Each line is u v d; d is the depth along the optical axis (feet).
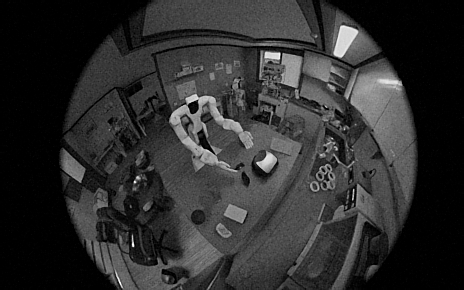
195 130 3.575
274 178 2.924
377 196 0.791
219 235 1.970
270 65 5.998
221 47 5.322
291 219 1.907
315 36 1.258
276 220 2.559
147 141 8.342
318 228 1.465
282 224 1.861
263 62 7.498
